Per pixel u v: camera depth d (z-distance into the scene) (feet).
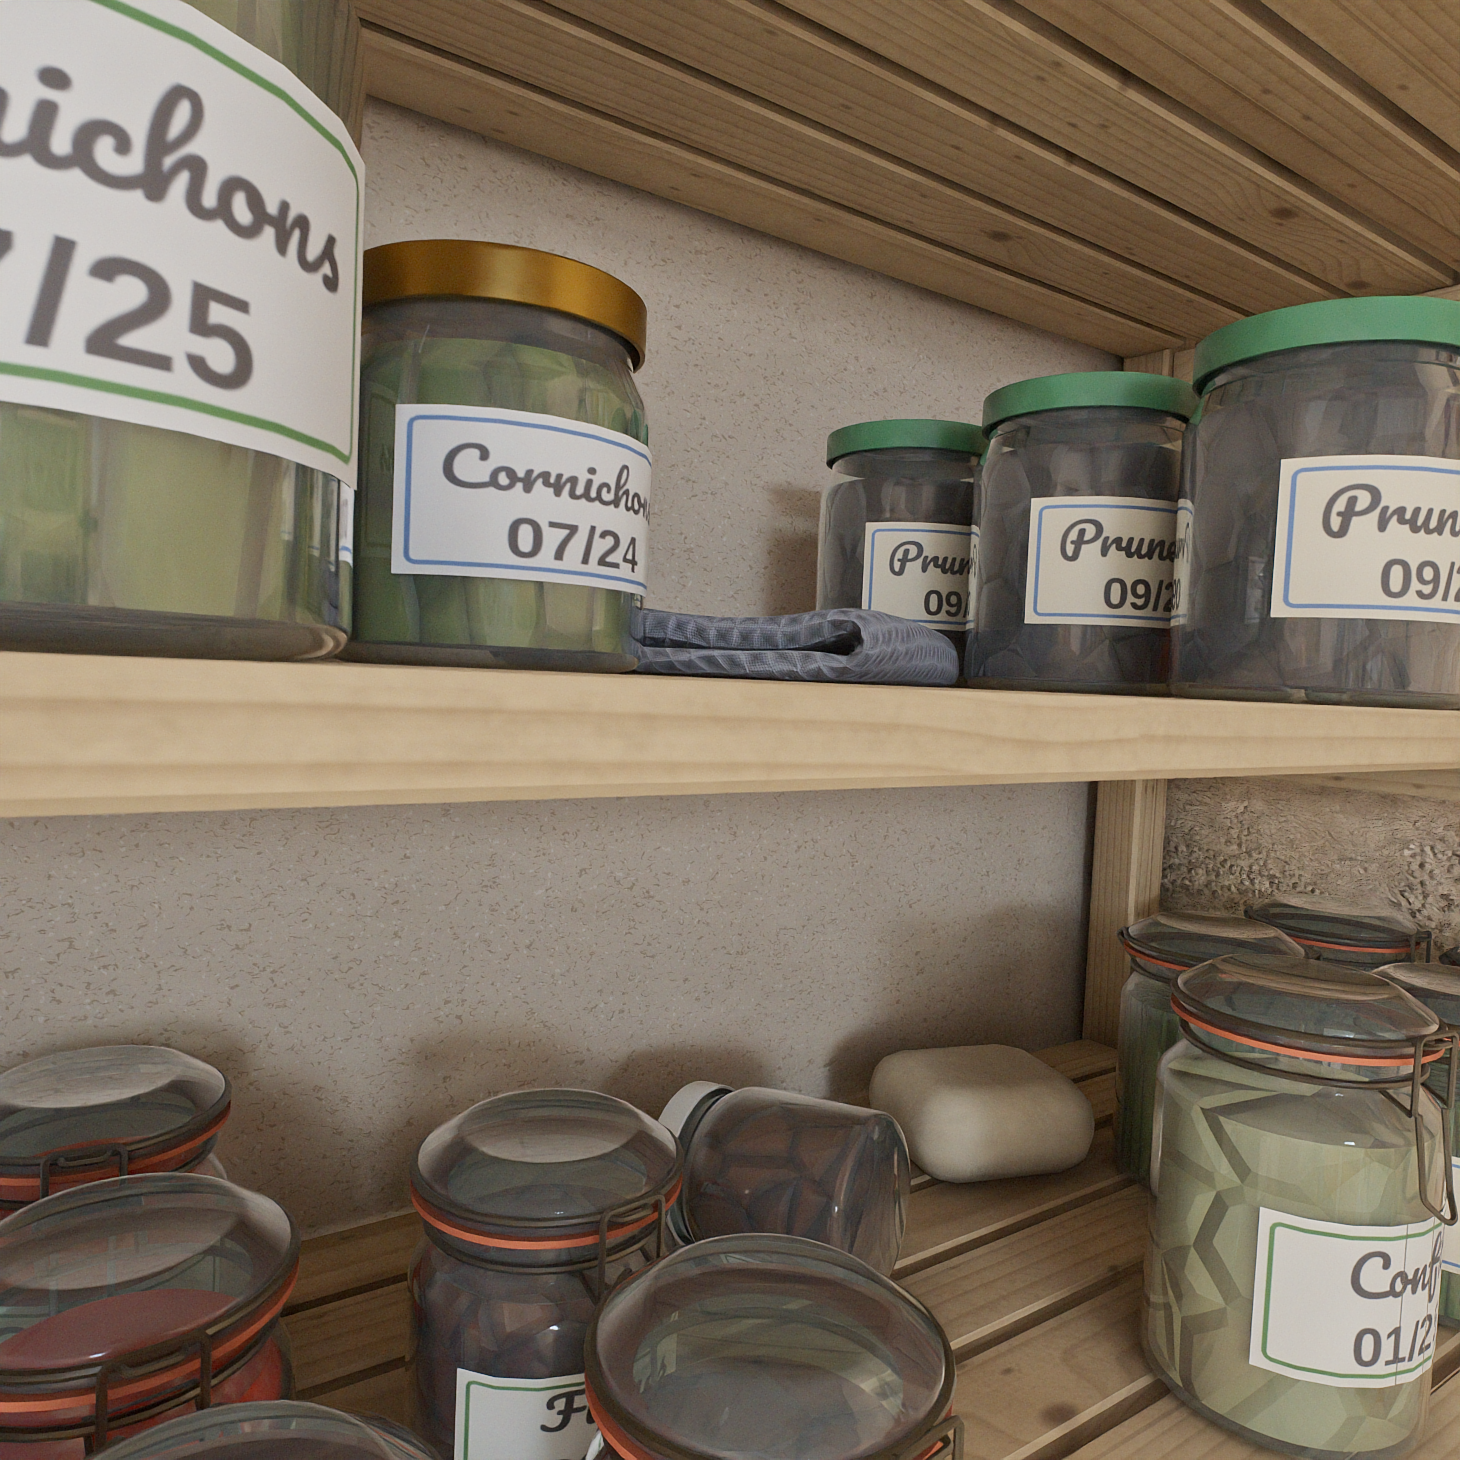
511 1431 1.057
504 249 0.871
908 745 0.560
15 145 0.393
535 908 1.948
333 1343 1.426
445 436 0.864
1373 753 0.865
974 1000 2.656
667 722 0.473
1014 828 2.702
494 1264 1.067
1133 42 1.405
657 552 2.048
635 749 0.464
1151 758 0.687
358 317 0.560
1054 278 2.222
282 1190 1.717
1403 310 1.110
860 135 1.675
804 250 2.203
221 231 0.447
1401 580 1.114
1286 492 1.149
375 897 1.777
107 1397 0.812
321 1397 1.321
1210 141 1.652
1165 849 2.921
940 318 2.438
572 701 0.445
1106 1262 1.715
